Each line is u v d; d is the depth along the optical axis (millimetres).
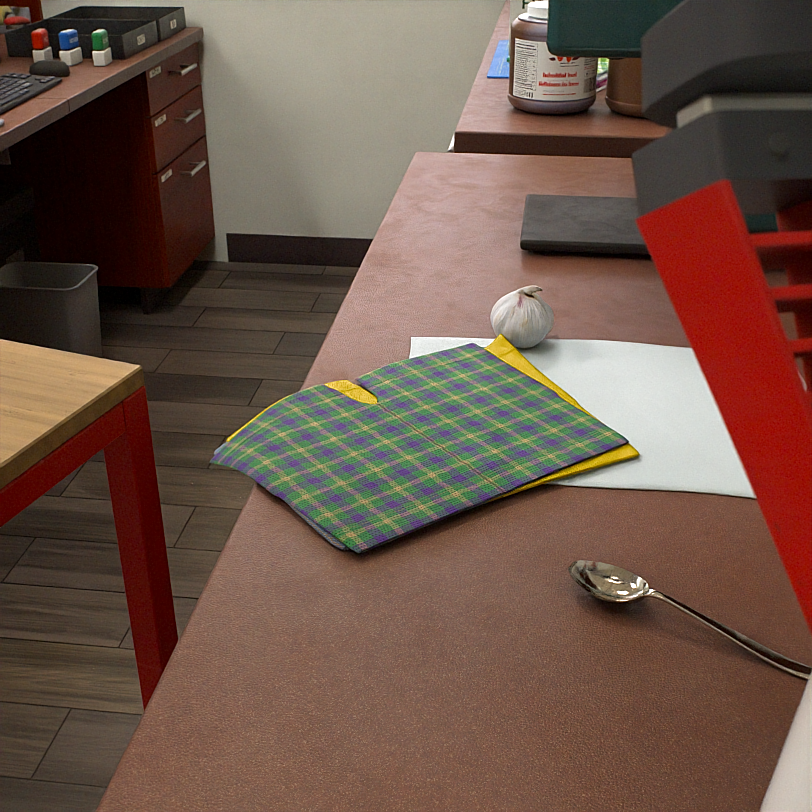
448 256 1055
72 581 2079
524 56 1543
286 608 577
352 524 635
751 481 205
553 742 491
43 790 1625
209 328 3138
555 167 1332
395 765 480
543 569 607
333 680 528
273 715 507
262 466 695
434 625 564
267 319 3194
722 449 721
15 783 1637
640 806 459
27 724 1745
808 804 230
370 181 3436
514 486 670
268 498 673
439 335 889
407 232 1118
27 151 3030
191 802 462
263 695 519
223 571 606
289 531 641
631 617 569
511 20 1949
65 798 1611
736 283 187
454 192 1242
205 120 3415
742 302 188
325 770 477
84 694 1806
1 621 1974
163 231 3090
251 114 3387
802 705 242
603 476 691
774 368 187
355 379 814
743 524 645
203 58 3326
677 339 880
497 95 1697
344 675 531
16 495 686
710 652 545
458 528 643
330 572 605
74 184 3057
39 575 2096
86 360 798
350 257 3557
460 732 497
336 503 655
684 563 611
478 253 1062
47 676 1845
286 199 3501
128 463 802
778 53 182
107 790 469
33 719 1755
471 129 1504
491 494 663
